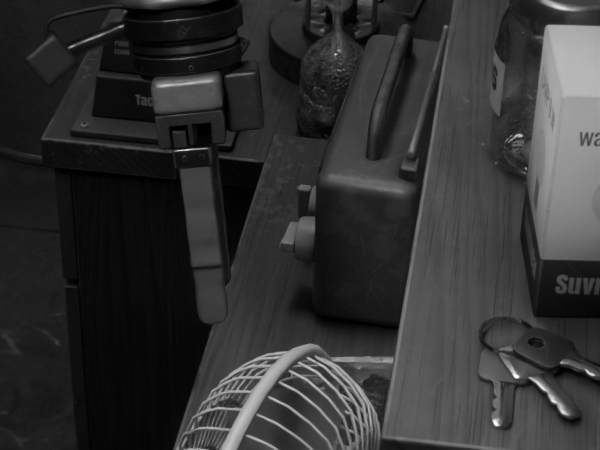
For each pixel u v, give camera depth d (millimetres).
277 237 1442
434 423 667
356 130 1317
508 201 802
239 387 880
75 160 1688
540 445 658
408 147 1268
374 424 867
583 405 678
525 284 746
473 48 928
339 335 1332
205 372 1289
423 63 1410
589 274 712
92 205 1742
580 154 677
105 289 1805
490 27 950
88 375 1882
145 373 1867
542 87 715
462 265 757
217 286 958
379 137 1274
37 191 3236
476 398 680
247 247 1429
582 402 680
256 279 1391
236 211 1718
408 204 1258
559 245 703
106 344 1851
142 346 1845
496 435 662
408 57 1418
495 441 659
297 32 1807
